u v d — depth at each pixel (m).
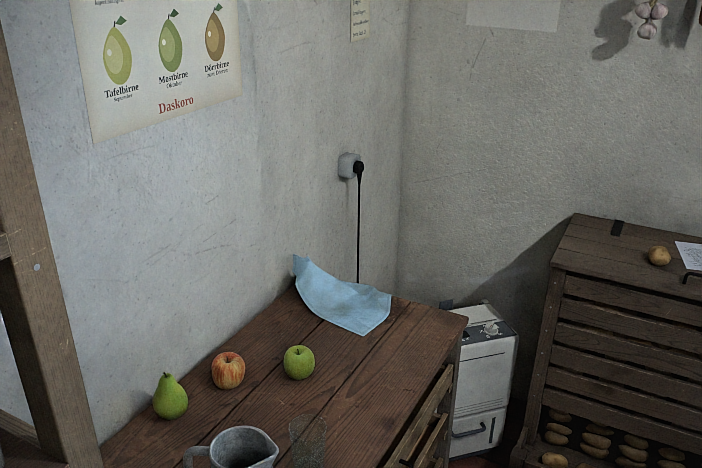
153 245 1.242
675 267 1.736
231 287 1.518
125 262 1.183
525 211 2.178
